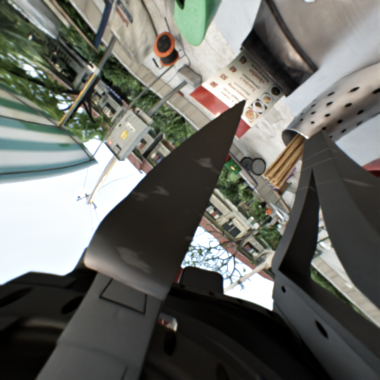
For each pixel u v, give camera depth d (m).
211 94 0.264
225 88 0.259
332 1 0.180
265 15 0.216
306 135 0.189
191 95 0.268
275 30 0.215
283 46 0.218
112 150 1.676
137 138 1.671
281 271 0.057
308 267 0.057
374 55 0.183
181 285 0.055
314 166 0.050
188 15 0.200
